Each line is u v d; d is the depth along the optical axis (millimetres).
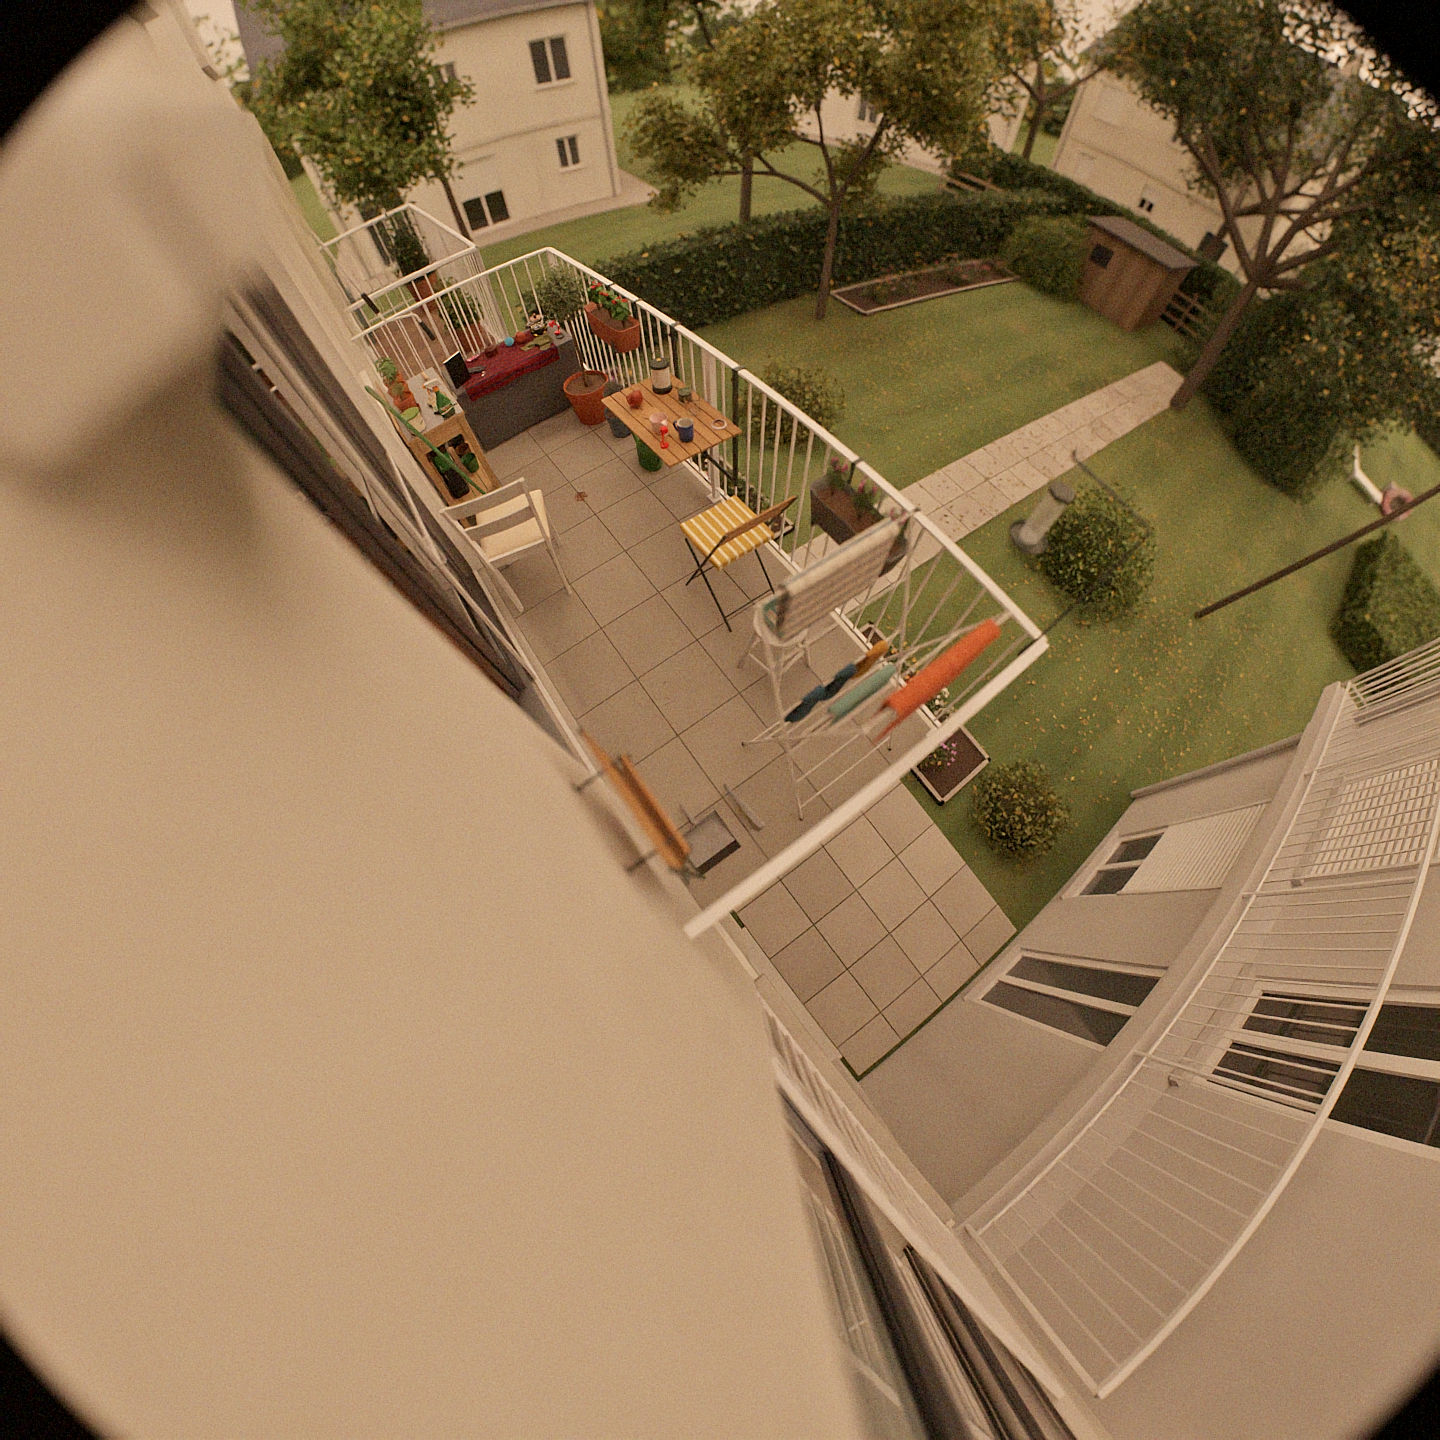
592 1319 146
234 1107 95
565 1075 293
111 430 158
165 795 134
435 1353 87
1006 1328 915
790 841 2326
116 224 65
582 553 2862
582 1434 94
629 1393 123
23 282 53
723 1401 149
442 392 2278
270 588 291
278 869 177
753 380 1927
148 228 75
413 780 372
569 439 3210
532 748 960
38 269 55
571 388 3030
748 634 2677
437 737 485
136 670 141
